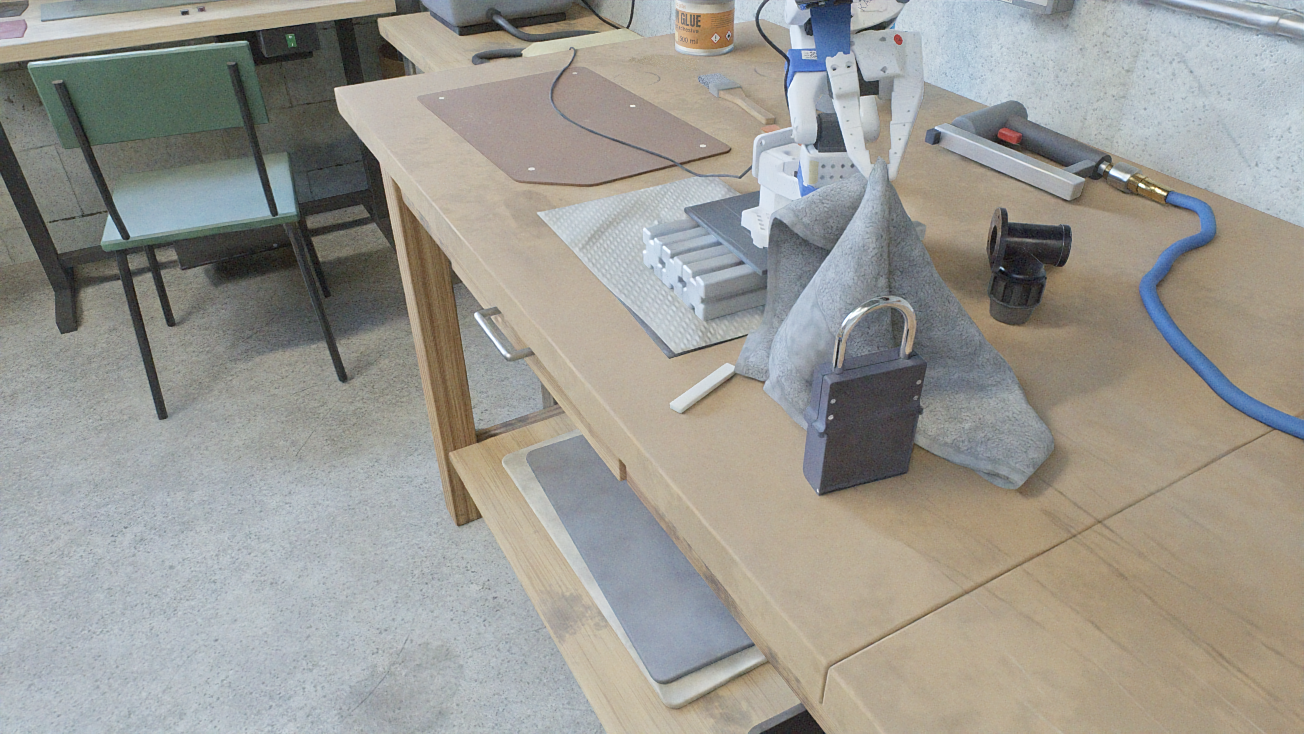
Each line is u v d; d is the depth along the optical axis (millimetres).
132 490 1920
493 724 1461
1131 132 1128
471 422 1704
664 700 1258
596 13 2222
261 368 2289
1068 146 1081
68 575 1727
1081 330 804
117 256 1932
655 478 666
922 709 493
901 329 683
